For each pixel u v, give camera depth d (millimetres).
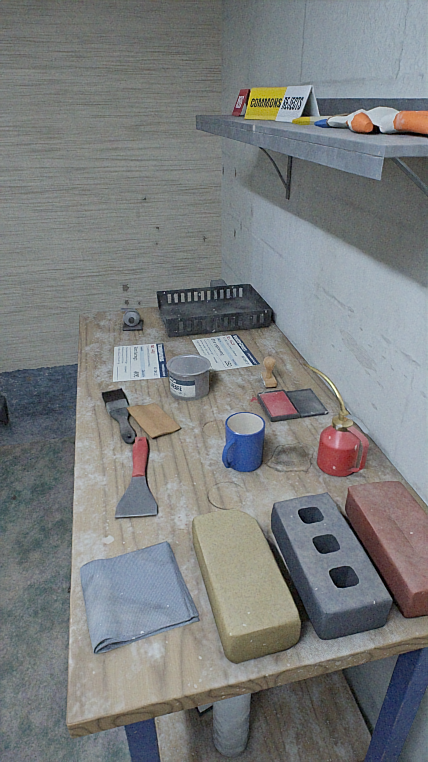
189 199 2095
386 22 844
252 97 1042
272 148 788
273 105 1009
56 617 1663
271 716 1174
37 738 1349
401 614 701
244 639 615
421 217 815
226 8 1727
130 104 1869
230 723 1005
